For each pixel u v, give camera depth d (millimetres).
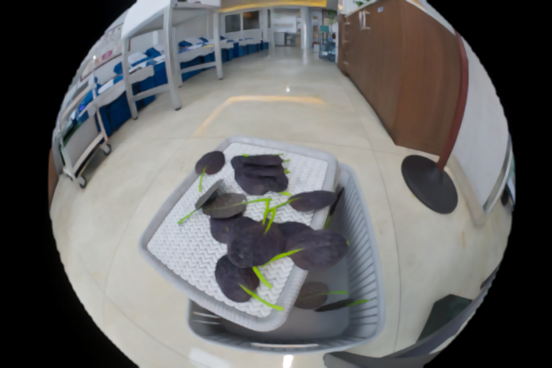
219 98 1167
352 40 1138
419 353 61
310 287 344
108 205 494
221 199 326
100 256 328
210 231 286
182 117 986
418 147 701
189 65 1904
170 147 746
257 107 993
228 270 232
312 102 1045
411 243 399
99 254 332
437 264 331
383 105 730
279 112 933
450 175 592
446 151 442
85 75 757
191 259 249
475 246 313
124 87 938
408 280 325
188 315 184
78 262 248
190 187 359
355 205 367
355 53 1123
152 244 259
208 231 287
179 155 695
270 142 442
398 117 630
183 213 312
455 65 318
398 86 540
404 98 563
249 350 155
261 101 1062
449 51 282
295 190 350
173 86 951
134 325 207
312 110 954
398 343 200
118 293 263
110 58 1290
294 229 275
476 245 314
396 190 540
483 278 179
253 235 247
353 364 104
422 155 690
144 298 286
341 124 844
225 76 1758
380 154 678
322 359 218
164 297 305
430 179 526
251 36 5312
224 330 263
